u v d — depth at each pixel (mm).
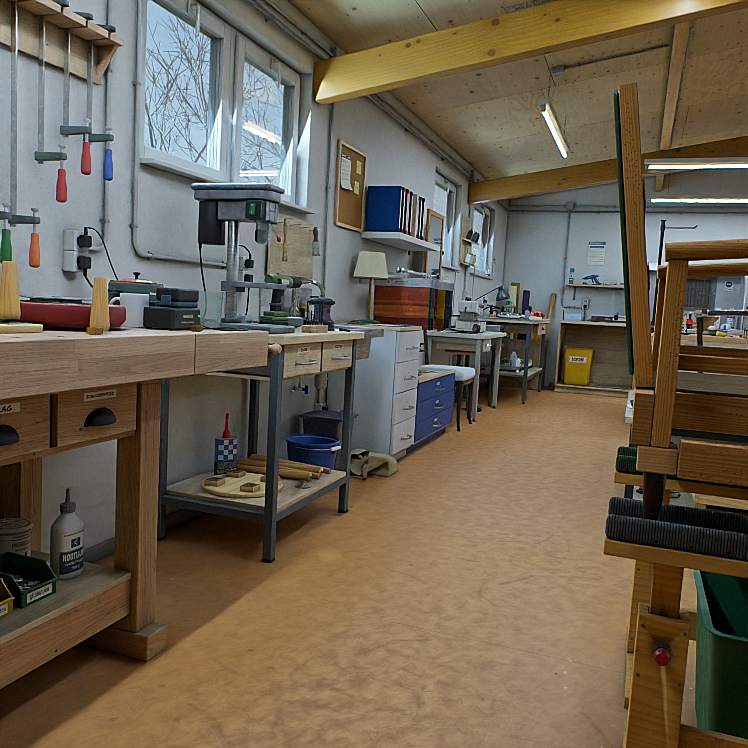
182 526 3021
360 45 4153
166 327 1980
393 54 3706
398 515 3350
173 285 2881
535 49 3460
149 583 1951
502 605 2399
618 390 8659
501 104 5485
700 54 4822
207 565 2605
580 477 4337
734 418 1358
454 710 1760
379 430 4288
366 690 1828
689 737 1381
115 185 2520
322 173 4089
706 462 1291
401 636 2135
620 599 2507
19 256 2160
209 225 2746
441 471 4289
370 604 2348
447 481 4053
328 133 4117
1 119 2059
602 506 3709
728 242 1261
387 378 4245
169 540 2843
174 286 2888
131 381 1670
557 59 4665
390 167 5138
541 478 4254
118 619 1876
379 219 4702
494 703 1802
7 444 1431
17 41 2036
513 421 6366
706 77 5310
